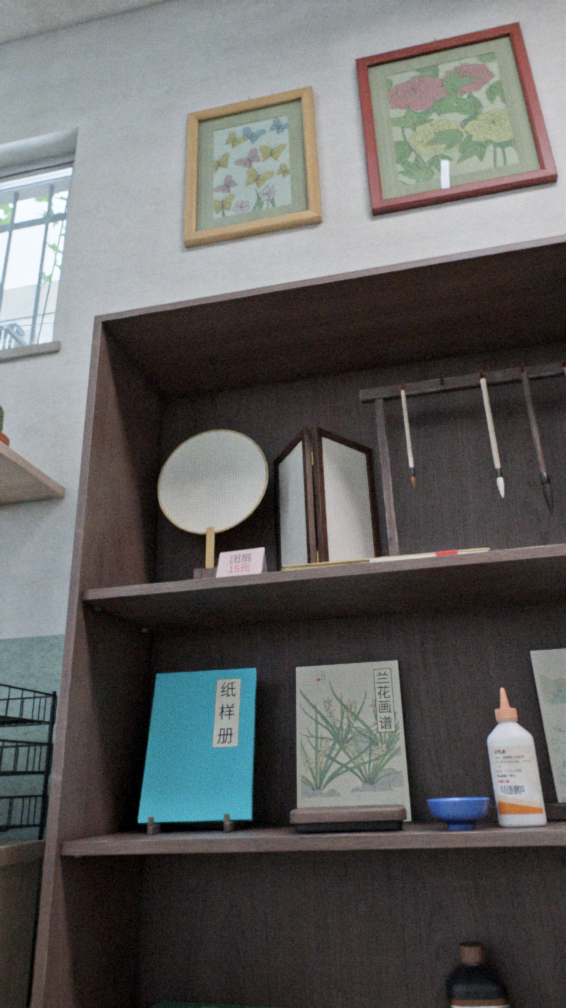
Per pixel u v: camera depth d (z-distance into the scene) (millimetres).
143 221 1733
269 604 1119
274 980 1048
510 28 1684
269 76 1837
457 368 1375
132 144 1851
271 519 1337
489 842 818
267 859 1113
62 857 922
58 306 1685
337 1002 1020
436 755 1118
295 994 1035
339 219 1600
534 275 1168
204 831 1025
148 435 1395
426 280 1170
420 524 1270
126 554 1228
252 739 1084
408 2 1831
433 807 872
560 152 1538
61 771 947
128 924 1077
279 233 1623
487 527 1241
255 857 1118
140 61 1978
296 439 1269
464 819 852
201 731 1104
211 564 1209
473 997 926
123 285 1666
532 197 1508
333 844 852
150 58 1973
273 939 1069
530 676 1132
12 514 1484
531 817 866
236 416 1443
